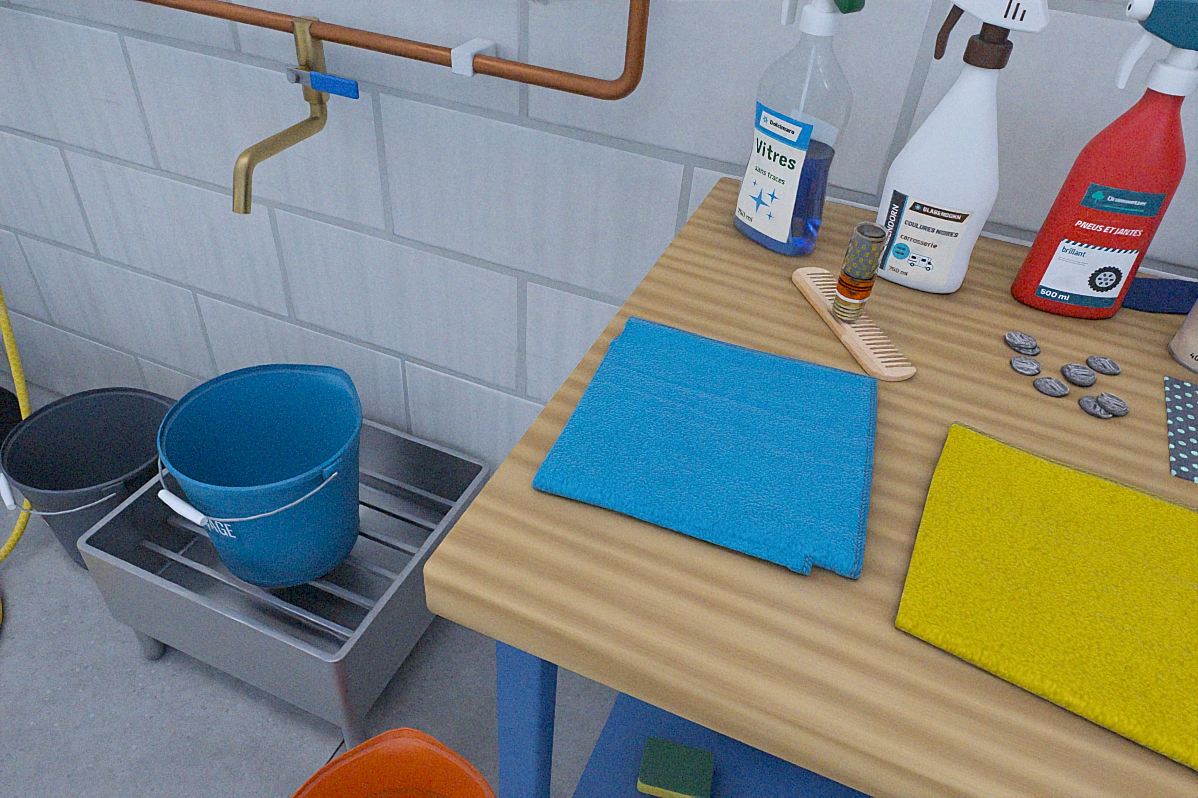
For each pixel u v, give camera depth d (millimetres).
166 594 1205
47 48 1317
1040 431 637
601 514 542
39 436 1542
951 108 699
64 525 1456
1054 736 439
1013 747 432
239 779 1287
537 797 698
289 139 1060
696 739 1171
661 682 464
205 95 1243
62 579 1552
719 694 449
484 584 492
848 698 449
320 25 1026
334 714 1212
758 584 505
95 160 1426
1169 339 751
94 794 1256
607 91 923
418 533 1520
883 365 681
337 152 1205
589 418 595
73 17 1260
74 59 1307
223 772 1293
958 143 706
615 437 581
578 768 1334
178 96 1265
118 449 1664
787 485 555
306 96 1086
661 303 745
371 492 1592
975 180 715
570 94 1008
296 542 1236
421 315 1327
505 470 568
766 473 564
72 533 1472
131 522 1328
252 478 1415
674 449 577
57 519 1446
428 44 988
